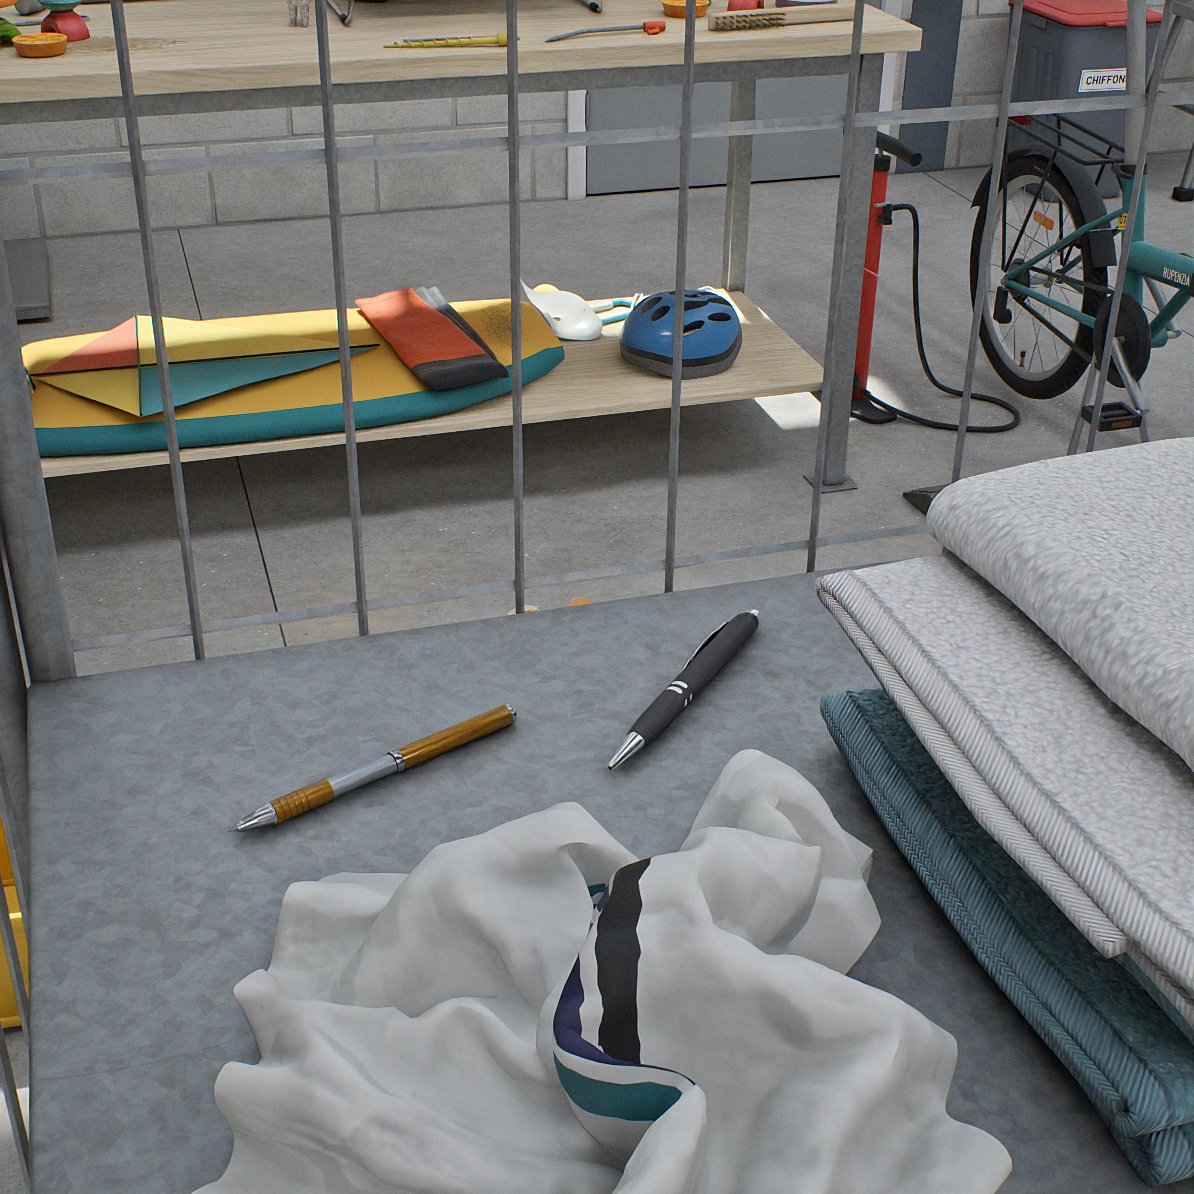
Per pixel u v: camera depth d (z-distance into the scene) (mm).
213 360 3039
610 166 4791
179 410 2862
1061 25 4564
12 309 657
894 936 594
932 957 585
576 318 3356
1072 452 3230
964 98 5010
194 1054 541
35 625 717
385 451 3314
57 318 3927
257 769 677
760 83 4800
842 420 3129
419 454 3303
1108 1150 511
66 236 4446
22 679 737
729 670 745
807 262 4338
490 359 3003
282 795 662
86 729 700
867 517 3090
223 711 713
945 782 628
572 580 797
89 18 2739
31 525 694
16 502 687
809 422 3459
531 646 761
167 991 566
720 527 3049
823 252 4410
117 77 2418
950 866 587
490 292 4115
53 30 2611
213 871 621
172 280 4164
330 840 638
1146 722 532
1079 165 3243
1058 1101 528
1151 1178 496
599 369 3175
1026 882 581
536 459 3290
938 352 3804
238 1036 549
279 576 2873
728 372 3169
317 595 2818
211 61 2479
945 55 4916
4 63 2452
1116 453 655
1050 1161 507
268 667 743
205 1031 550
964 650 593
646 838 641
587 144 697
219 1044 545
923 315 4010
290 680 734
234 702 719
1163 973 465
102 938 589
